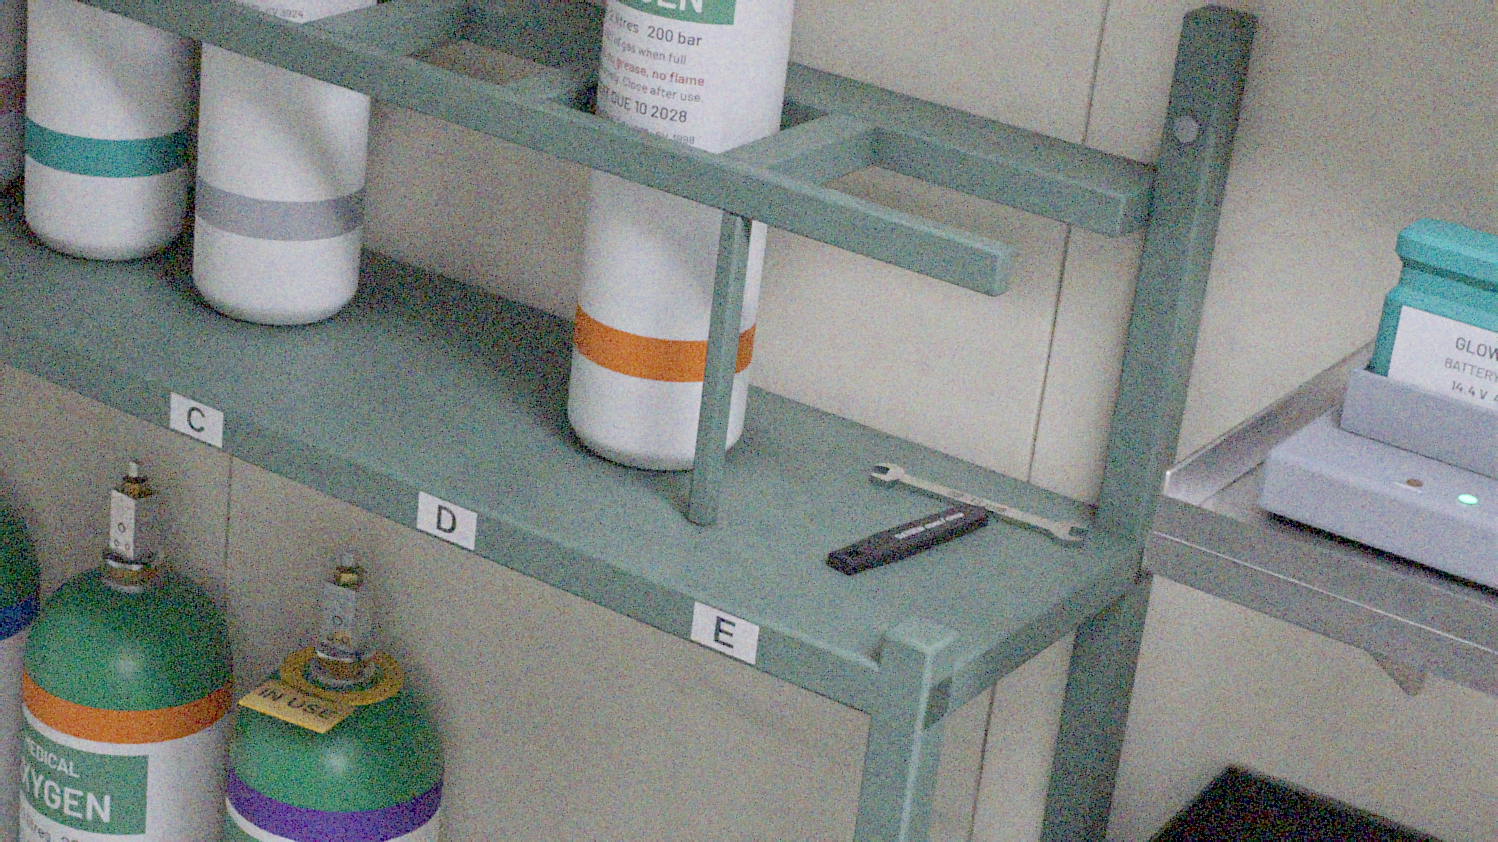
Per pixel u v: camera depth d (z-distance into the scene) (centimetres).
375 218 199.4
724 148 163.3
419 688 198.6
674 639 194.9
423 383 179.8
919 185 175.1
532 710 203.6
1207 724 174.2
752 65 162.1
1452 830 167.3
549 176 190.2
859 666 153.1
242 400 174.6
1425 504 139.3
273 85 178.3
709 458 163.7
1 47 196.4
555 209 190.7
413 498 167.2
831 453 176.8
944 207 174.6
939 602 159.9
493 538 164.7
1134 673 175.3
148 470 218.3
